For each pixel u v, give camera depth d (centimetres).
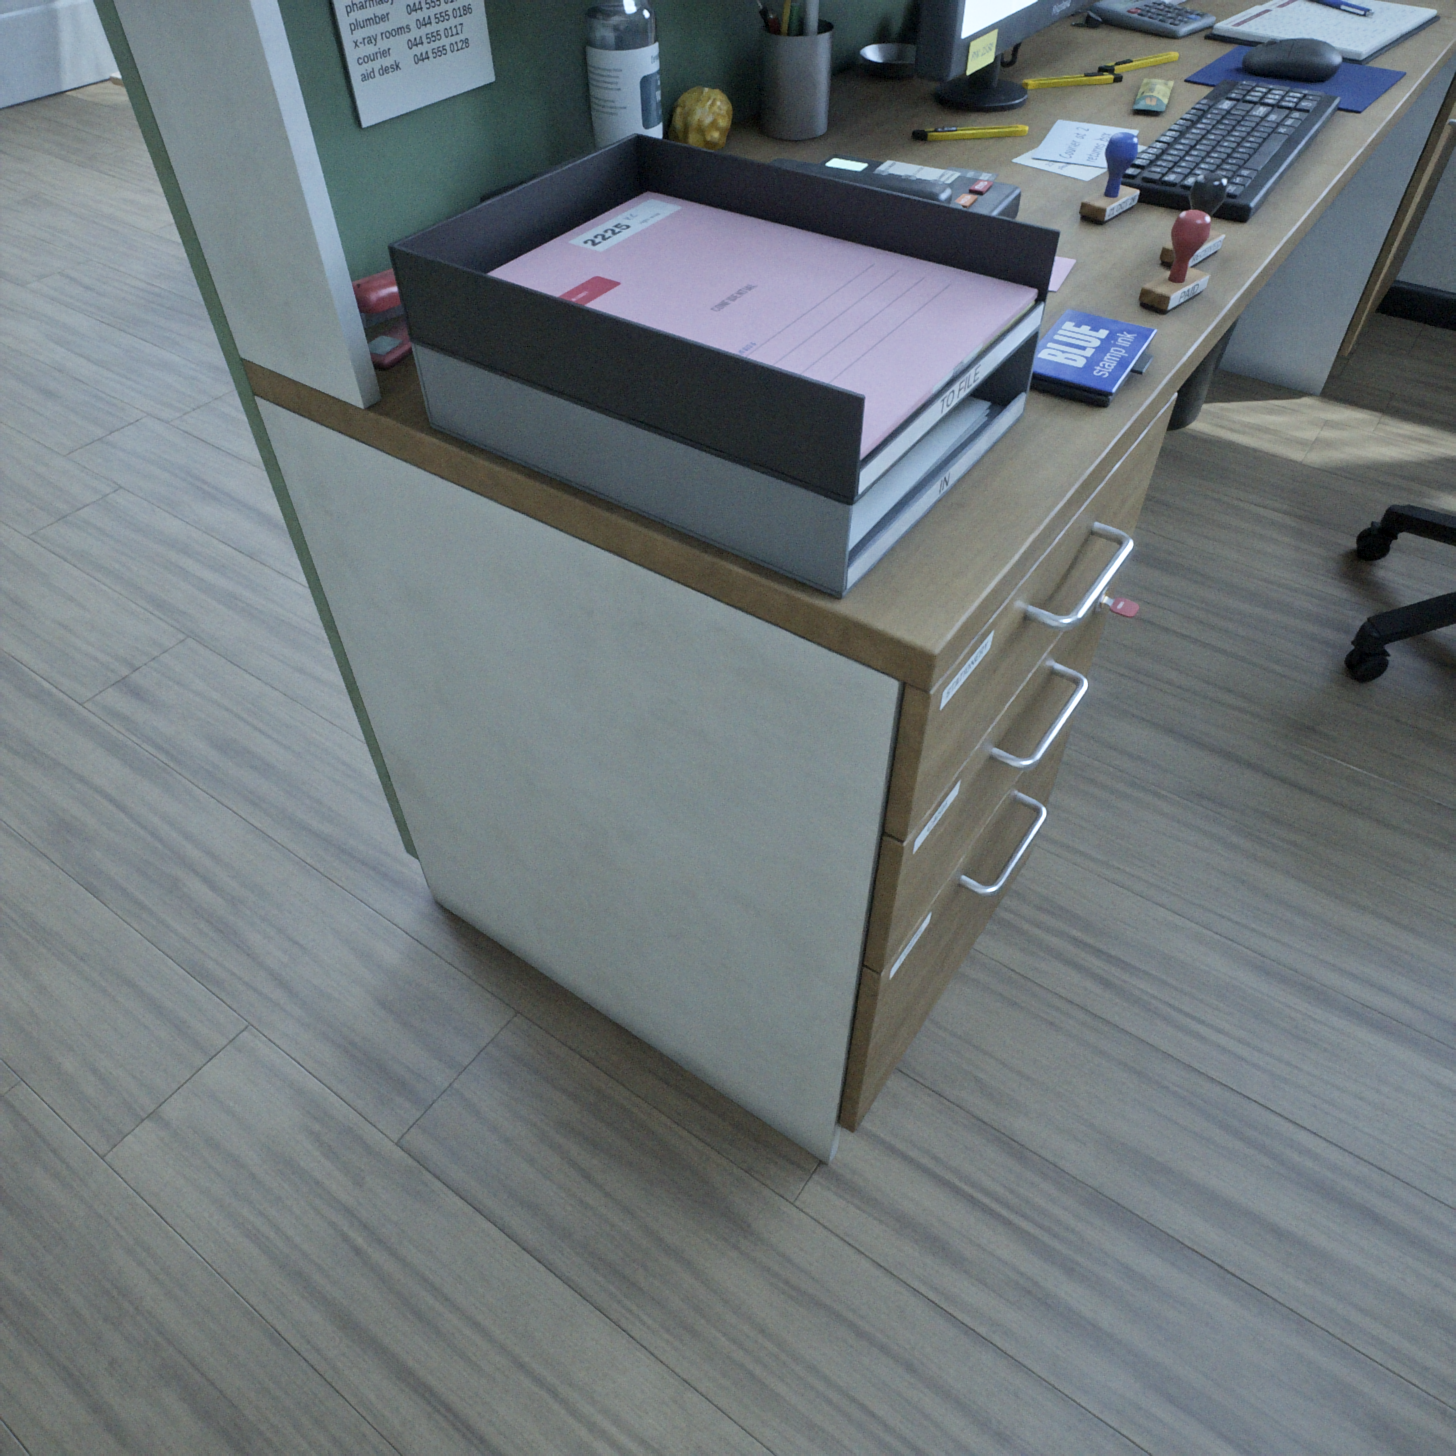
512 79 95.4
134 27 68.0
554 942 121.6
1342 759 153.4
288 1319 103.9
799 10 111.4
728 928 94.5
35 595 182.2
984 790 88.8
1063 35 147.7
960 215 71.2
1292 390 226.3
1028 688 86.3
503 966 131.0
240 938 134.2
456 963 131.4
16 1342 102.7
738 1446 96.4
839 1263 107.0
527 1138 116.1
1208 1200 110.9
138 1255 108.1
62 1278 106.7
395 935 134.3
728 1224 109.7
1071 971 129.8
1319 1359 100.7
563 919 115.9
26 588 183.5
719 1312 104.0
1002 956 131.3
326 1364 101.2
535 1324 103.4
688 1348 101.9
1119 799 148.6
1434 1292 104.6
